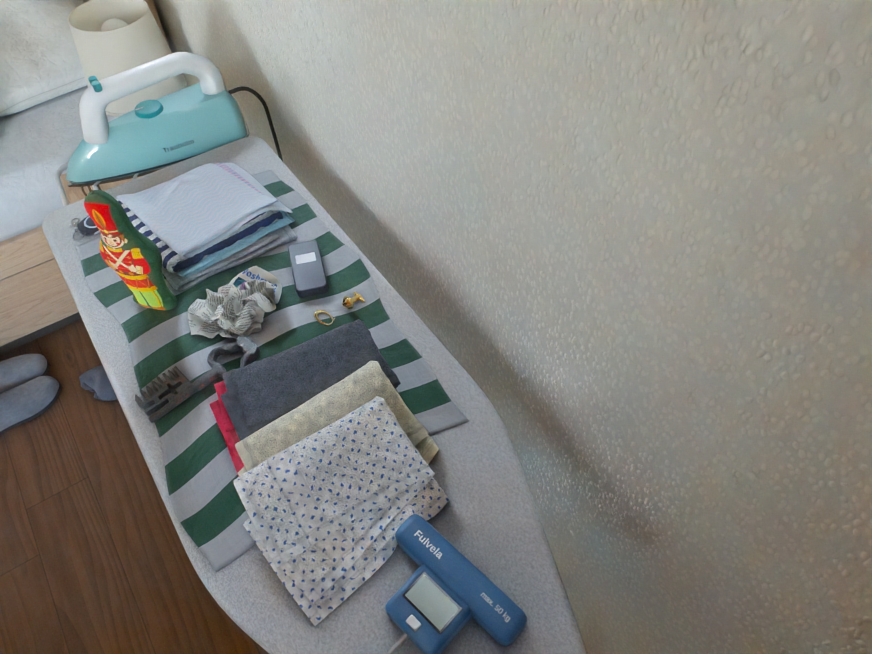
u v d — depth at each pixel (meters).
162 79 0.954
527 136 0.549
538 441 0.825
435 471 0.668
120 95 0.933
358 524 0.618
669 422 0.567
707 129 0.394
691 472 0.573
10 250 1.654
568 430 0.739
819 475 0.447
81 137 1.689
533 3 0.470
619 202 0.490
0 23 1.833
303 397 0.688
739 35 0.349
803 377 0.419
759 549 0.542
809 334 0.400
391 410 0.671
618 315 0.557
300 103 0.996
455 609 0.555
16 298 1.751
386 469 0.638
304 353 0.715
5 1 1.877
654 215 0.465
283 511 0.608
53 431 1.709
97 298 0.823
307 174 1.137
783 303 0.406
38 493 1.601
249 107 1.257
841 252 0.357
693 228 0.440
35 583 1.465
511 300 0.710
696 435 0.543
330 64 0.830
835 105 0.324
